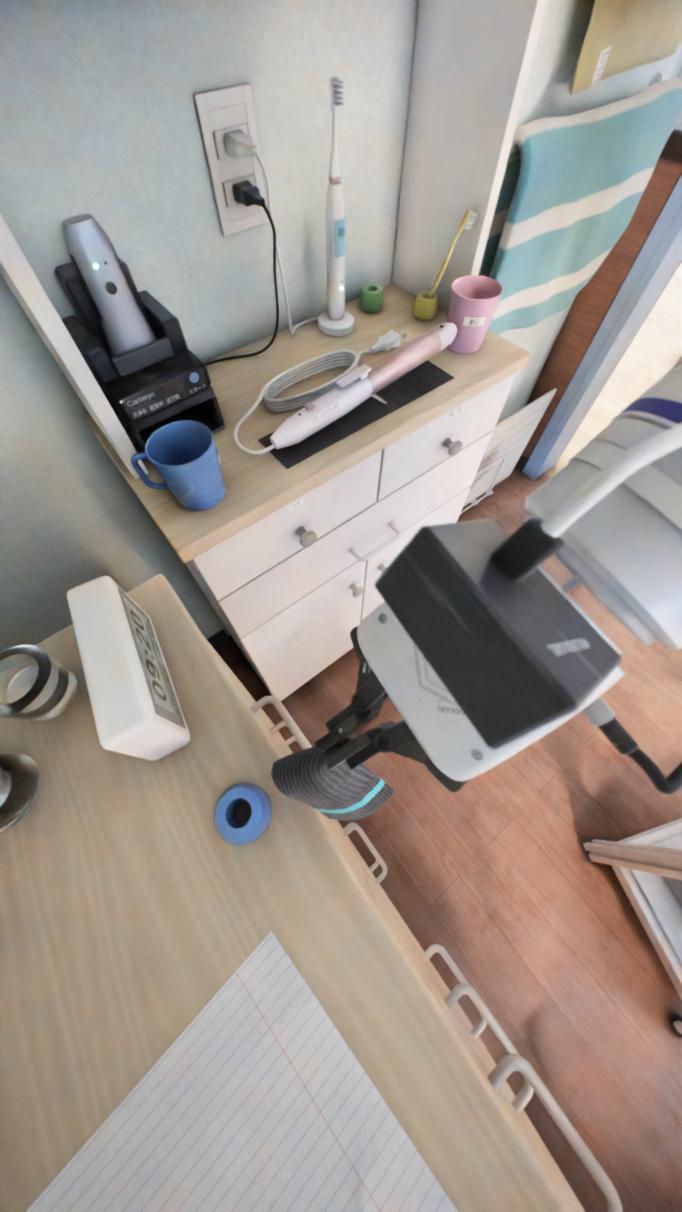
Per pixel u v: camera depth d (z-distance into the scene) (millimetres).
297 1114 245
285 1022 265
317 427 544
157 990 275
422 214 659
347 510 666
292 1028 264
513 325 937
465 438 747
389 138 605
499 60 479
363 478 628
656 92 739
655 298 1174
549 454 1606
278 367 654
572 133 677
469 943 976
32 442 595
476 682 118
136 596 432
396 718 1246
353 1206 228
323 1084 251
